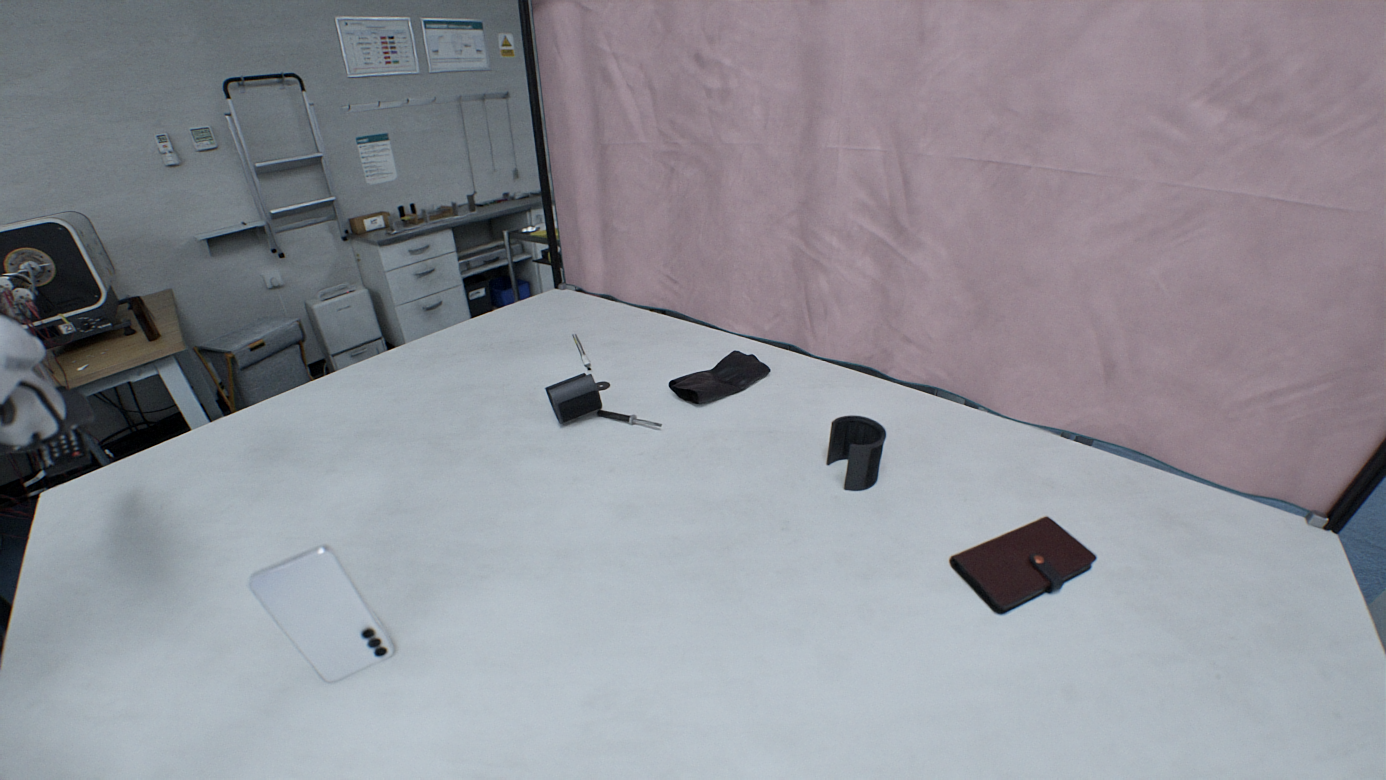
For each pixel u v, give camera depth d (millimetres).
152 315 1776
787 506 697
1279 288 543
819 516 678
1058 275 717
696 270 1207
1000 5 621
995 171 727
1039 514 654
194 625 513
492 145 3423
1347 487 555
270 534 652
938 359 931
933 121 745
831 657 497
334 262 2884
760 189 1005
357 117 2694
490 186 3528
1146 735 392
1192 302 627
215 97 2136
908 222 845
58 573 569
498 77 3263
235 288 2499
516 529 669
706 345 1150
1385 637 1016
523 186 3732
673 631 533
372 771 393
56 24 1602
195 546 626
